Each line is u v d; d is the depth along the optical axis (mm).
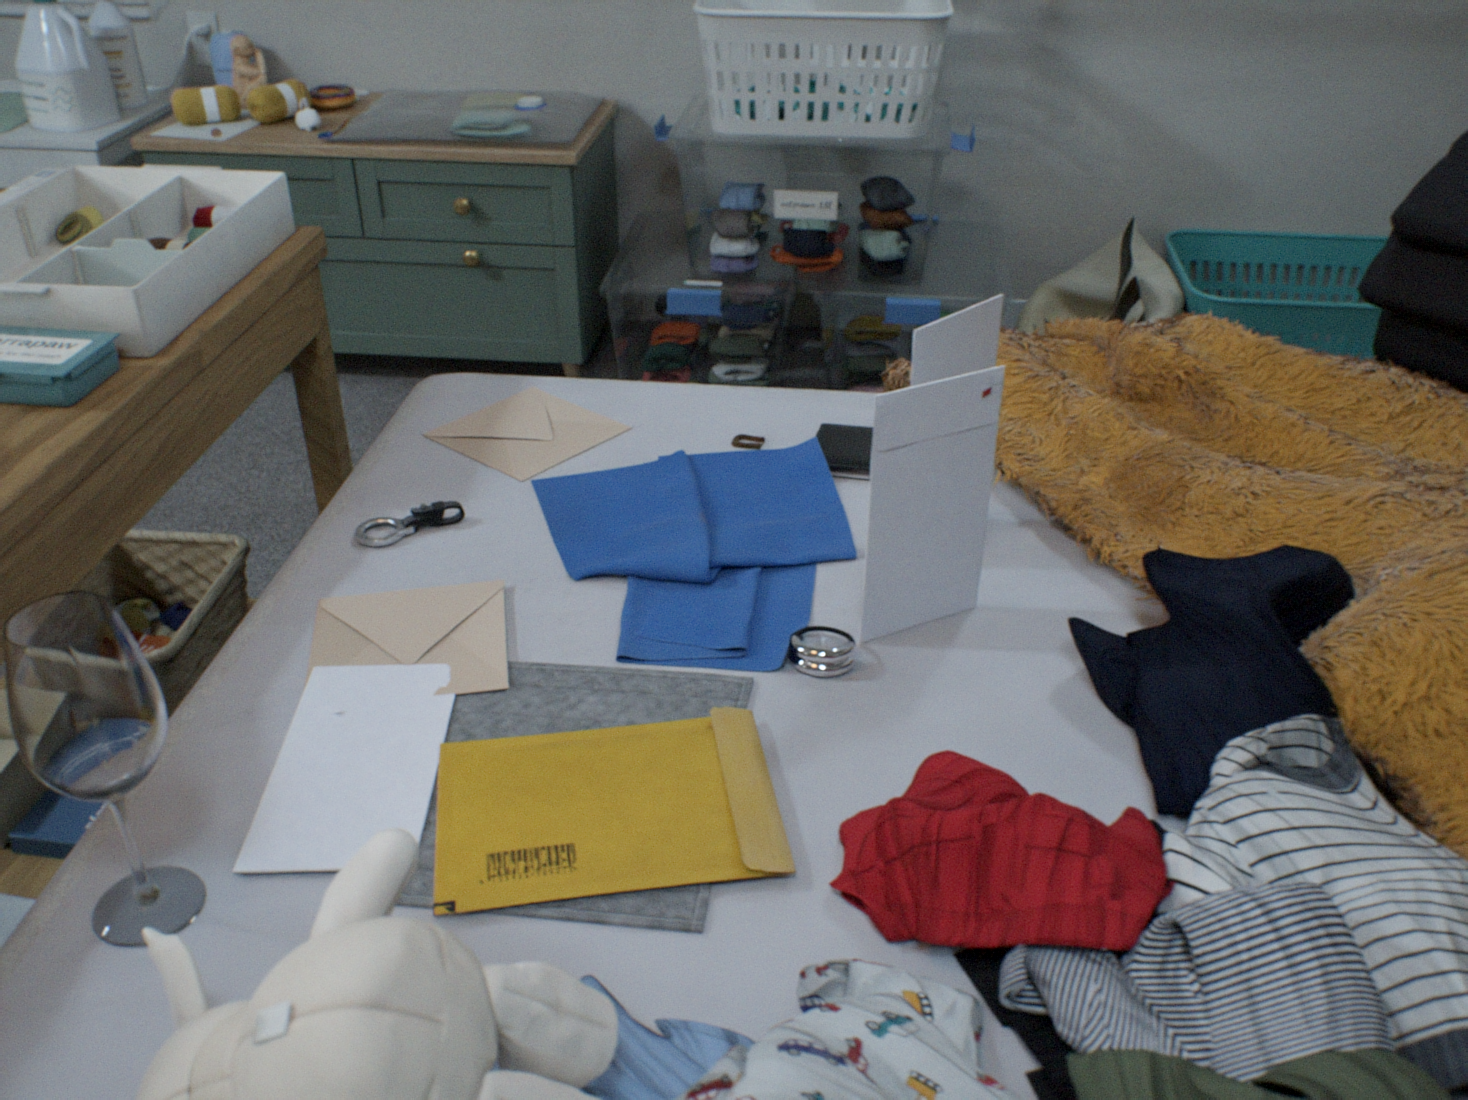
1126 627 1154
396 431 1470
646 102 2993
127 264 1316
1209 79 2843
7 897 1344
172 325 1267
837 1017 743
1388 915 804
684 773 975
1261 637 959
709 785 964
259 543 2378
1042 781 988
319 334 1589
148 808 960
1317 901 769
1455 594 934
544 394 1542
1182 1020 744
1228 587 1035
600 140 2872
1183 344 1446
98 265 1319
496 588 1189
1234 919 746
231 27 3004
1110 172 2965
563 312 2783
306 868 902
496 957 847
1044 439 1359
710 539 1247
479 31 2951
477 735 1024
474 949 852
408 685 1072
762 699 1069
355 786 971
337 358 3058
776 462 1404
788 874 908
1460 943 787
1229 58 2817
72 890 895
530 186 2658
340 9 2958
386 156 2642
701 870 898
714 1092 692
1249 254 3010
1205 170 2941
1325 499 1123
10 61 3098
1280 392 1369
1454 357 1381
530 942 857
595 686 1076
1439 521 1045
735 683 1080
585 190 2756
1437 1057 735
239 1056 605
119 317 1215
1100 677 1042
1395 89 2814
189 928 866
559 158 2608
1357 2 2736
